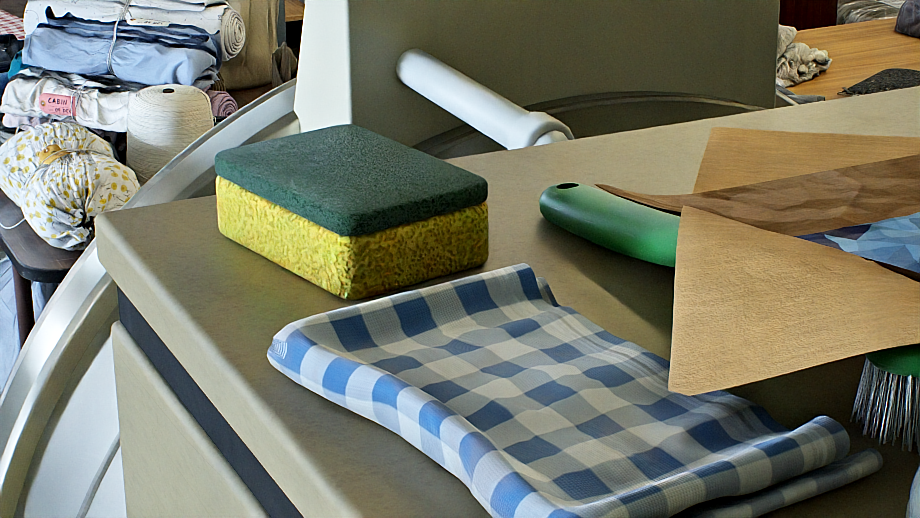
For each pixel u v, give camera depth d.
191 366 0.670
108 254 0.759
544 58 1.334
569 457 0.548
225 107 3.695
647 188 0.792
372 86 1.287
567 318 0.637
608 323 0.663
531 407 0.576
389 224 0.681
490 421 0.570
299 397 0.611
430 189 0.696
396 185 0.701
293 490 0.583
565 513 0.506
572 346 0.623
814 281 0.590
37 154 3.231
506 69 1.325
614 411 0.575
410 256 0.690
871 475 0.557
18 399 1.387
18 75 3.570
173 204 0.782
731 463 0.528
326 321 0.626
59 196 3.053
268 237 0.715
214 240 0.743
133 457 0.786
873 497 0.545
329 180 0.707
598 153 0.836
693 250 0.621
